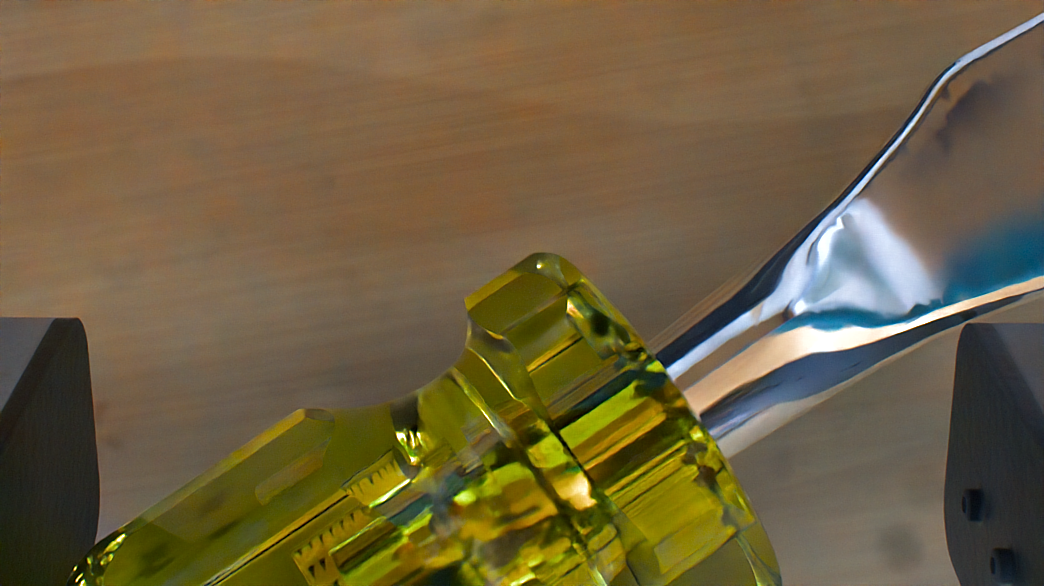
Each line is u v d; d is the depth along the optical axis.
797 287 0.147
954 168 0.152
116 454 0.170
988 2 0.176
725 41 0.177
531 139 0.176
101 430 0.171
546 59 0.179
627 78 0.177
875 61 0.175
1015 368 0.139
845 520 0.162
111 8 0.185
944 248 0.150
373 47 0.181
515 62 0.179
